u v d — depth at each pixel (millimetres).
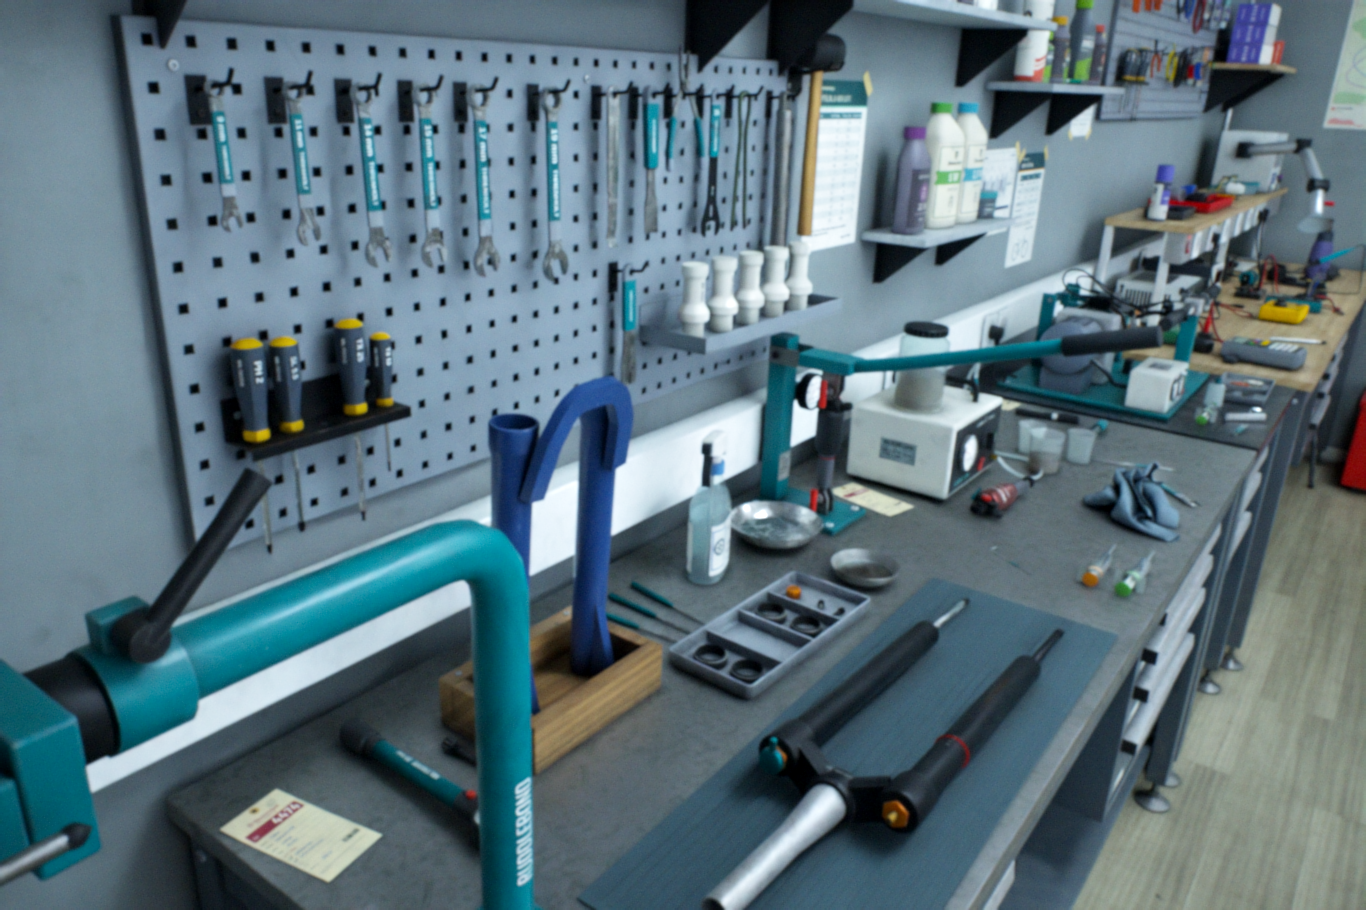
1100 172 3281
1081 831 2115
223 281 950
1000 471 1994
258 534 1045
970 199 2165
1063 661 1329
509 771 758
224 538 499
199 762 1073
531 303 1288
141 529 961
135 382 924
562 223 1299
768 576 1535
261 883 938
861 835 1007
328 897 912
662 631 1371
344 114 1009
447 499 1275
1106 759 1854
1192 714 2813
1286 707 2862
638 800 1049
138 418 934
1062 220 3072
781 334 1701
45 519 889
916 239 1949
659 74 1384
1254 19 4065
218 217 932
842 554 1565
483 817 779
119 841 1019
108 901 1025
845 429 2175
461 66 1113
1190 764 2601
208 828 988
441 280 1161
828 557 1604
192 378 948
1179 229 3105
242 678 549
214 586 1038
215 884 1037
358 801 1032
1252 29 4077
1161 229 3134
